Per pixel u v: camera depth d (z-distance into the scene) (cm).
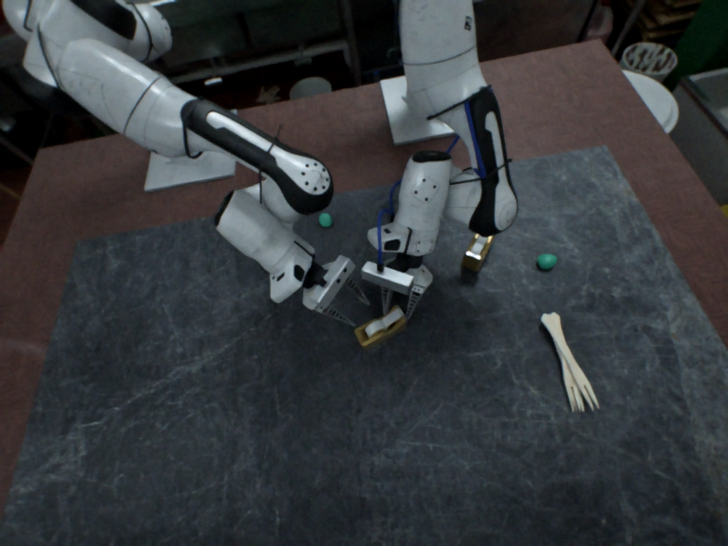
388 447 70.7
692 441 65.1
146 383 82.4
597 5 180.1
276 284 63.3
